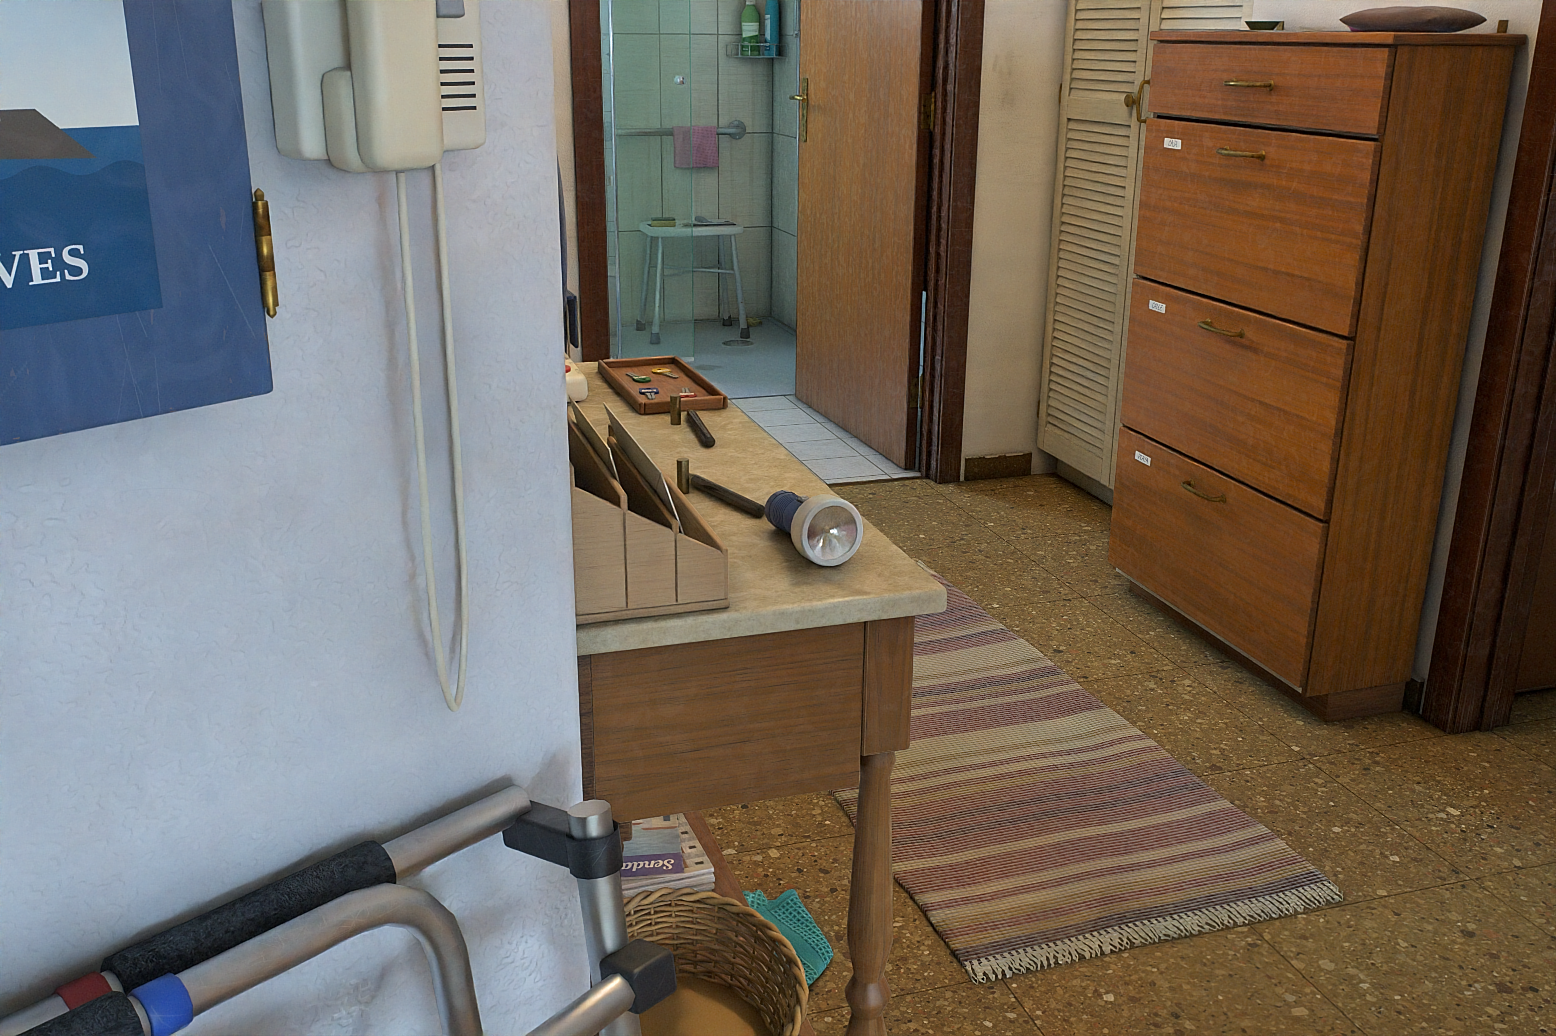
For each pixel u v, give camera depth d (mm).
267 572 728
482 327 799
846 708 1180
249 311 616
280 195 689
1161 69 2888
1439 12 2326
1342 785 2462
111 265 566
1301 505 2590
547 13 788
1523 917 2098
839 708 1178
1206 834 2297
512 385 825
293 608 744
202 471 688
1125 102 3482
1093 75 3670
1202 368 2844
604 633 1070
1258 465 2700
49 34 530
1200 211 2803
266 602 731
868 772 1219
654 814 1155
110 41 547
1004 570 3432
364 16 626
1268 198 2600
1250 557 2750
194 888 735
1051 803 2387
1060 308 3945
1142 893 2139
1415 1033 1852
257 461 710
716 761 1157
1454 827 2335
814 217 4663
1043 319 4034
